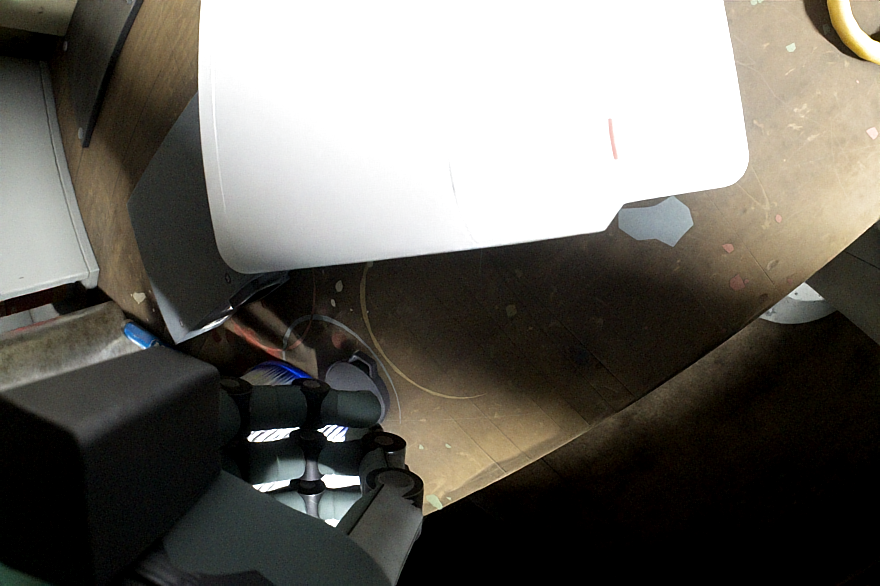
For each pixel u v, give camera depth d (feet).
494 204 0.182
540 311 0.513
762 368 3.600
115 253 0.575
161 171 0.398
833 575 3.985
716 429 3.707
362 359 0.512
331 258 0.208
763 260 0.491
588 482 3.869
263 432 0.408
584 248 0.499
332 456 0.321
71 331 0.423
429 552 3.446
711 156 0.365
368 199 0.187
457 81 0.174
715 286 0.498
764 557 3.949
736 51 0.461
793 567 3.968
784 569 3.977
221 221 0.207
